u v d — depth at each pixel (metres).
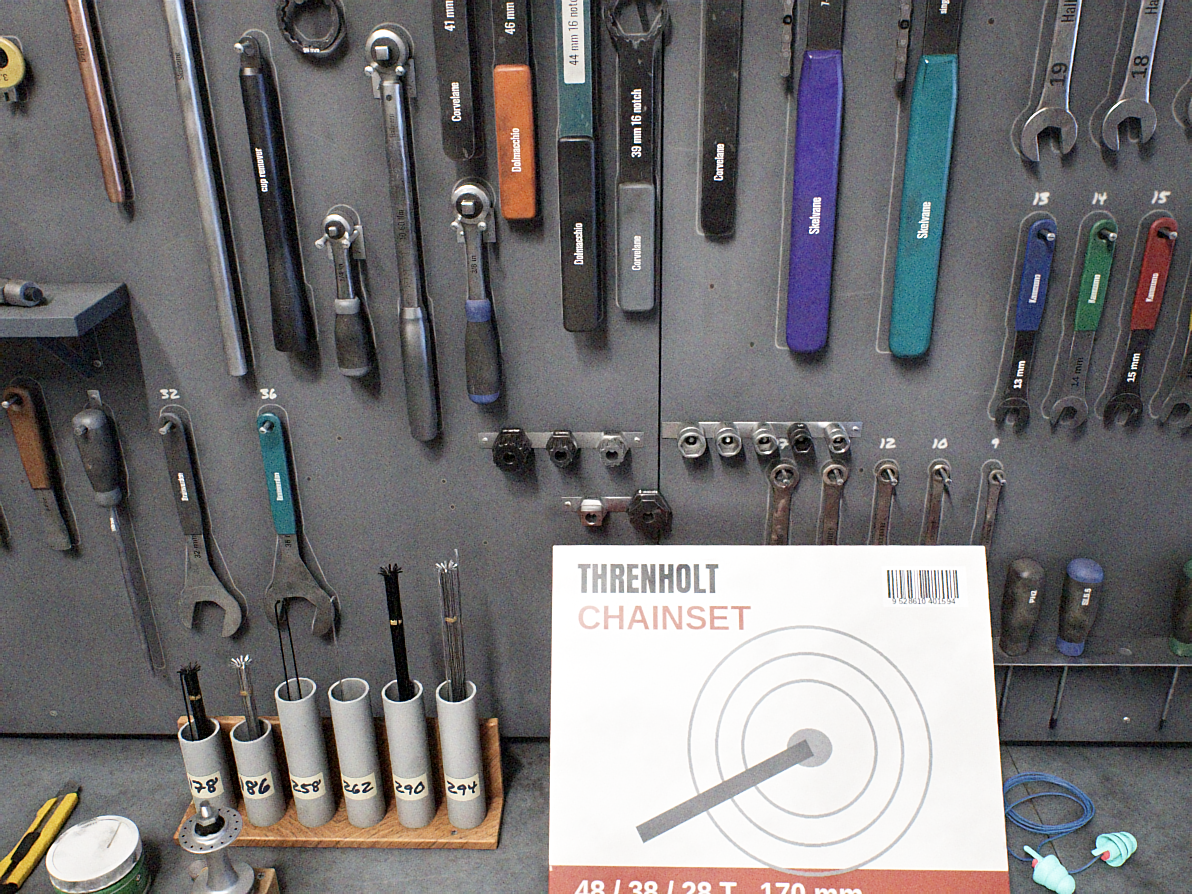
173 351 0.992
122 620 1.129
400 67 0.844
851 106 0.876
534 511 1.053
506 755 1.182
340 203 0.926
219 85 0.886
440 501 1.052
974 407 0.988
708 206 0.902
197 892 0.946
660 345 0.989
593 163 0.865
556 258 0.940
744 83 0.871
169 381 1.006
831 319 0.956
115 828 1.012
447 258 0.944
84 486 1.059
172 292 0.967
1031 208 0.907
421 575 1.091
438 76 0.847
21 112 0.901
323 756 1.052
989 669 0.954
